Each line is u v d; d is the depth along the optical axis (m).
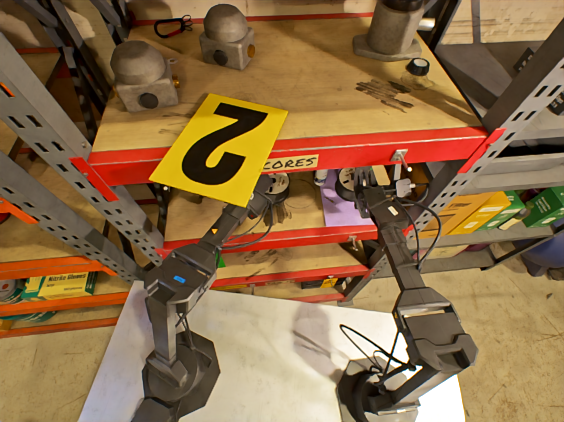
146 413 0.682
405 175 1.154
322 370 0.784
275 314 0.860
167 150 0.493
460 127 0.540
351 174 0.800
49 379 1.487
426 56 0.667
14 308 1.124
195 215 0.861
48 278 1.125
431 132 0.530
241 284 1.160
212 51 0.600
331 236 0.844
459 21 0.829
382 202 0.614
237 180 0.455
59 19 0.709
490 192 1.024
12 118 0.399
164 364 0.620
